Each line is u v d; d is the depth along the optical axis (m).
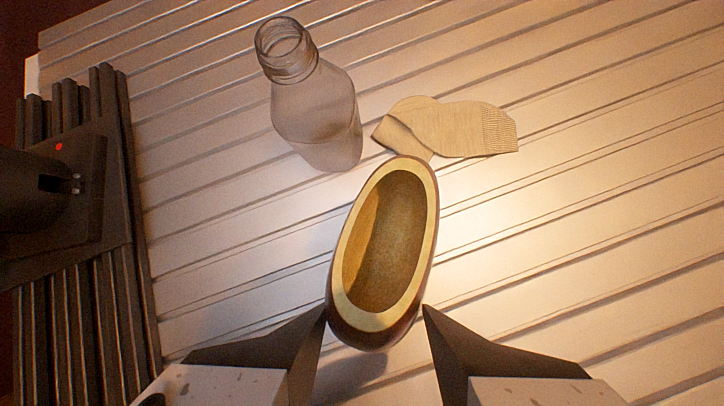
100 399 0.250
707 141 0.256
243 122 0.323
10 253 0.259
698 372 0.213
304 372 0.084
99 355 0.263
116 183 0.281
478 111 0.277
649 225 0.255
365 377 0.242
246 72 0.341
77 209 0.262
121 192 0.278
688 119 0.275
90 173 0.271
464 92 0.299
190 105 0.339
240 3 0.372
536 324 0.244
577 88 0.285
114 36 0.389
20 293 0.271
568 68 0.292
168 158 0.323
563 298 0.239
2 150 0.227
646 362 0.220
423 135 0.281
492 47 0.309
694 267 0.234
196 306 0.287
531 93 0.289
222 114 0.330
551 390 0.060
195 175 0.313
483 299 0.246
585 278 0.240
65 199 0.262
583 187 0.260
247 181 0.303
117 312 0.255
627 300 0.232
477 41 0.313
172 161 0.322
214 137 0.323
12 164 0.226
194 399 0.059
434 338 0.101
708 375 0.218
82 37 0.394
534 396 0.058
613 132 0.269
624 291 0.241
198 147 0.322
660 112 0.268
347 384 0.242
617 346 0.235
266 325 0.274
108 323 0.251
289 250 0.279
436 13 0.329
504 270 0.250
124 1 0.402
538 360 0.072
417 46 0.321
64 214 0.262
